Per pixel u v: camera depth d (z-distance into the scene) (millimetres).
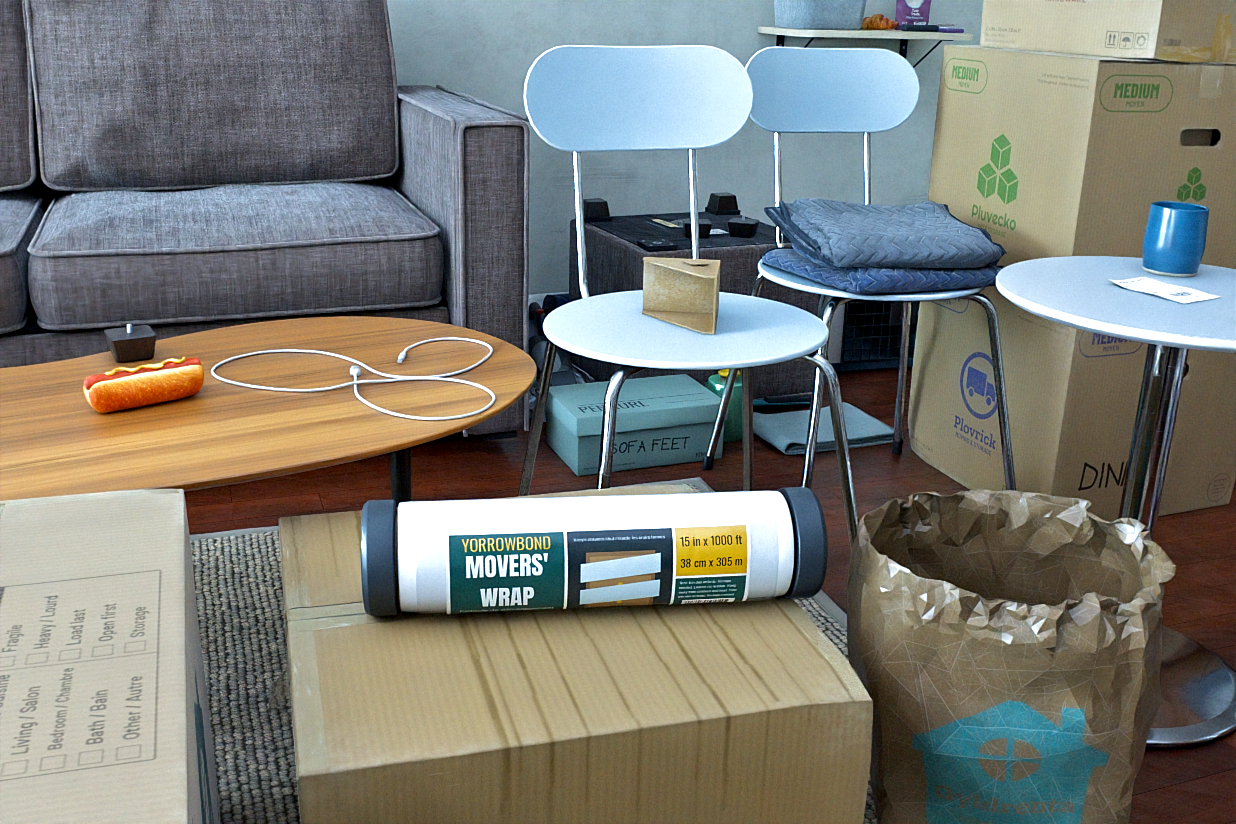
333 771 952
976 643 1145
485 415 1531
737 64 1890
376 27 2730
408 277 2341
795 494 1217
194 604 1236
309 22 2670
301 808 955
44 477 1306
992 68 2204
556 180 3275
